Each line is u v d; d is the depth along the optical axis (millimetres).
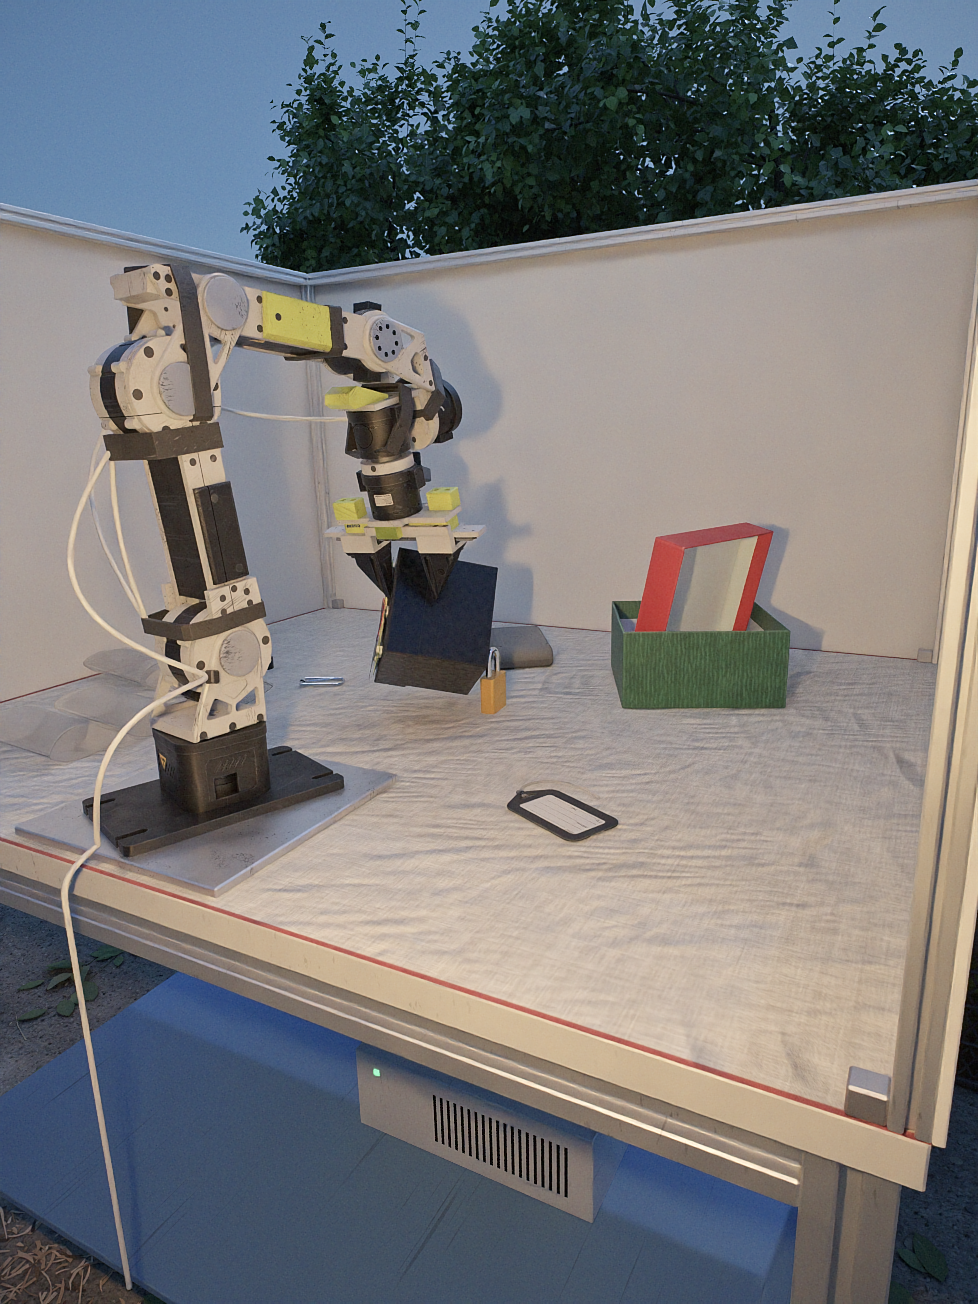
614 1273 929
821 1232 460
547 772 872
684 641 1039
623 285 1336
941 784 369
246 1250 965
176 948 687
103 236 1207
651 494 1392
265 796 783
